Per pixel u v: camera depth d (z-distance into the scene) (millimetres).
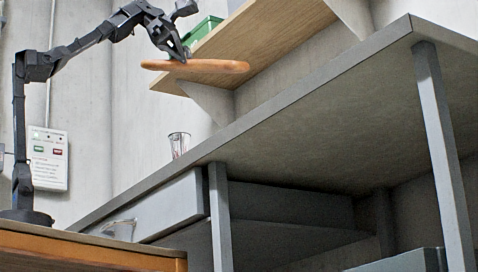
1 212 1293
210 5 2335
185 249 1452
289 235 1393
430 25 873
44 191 2618
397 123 1142
